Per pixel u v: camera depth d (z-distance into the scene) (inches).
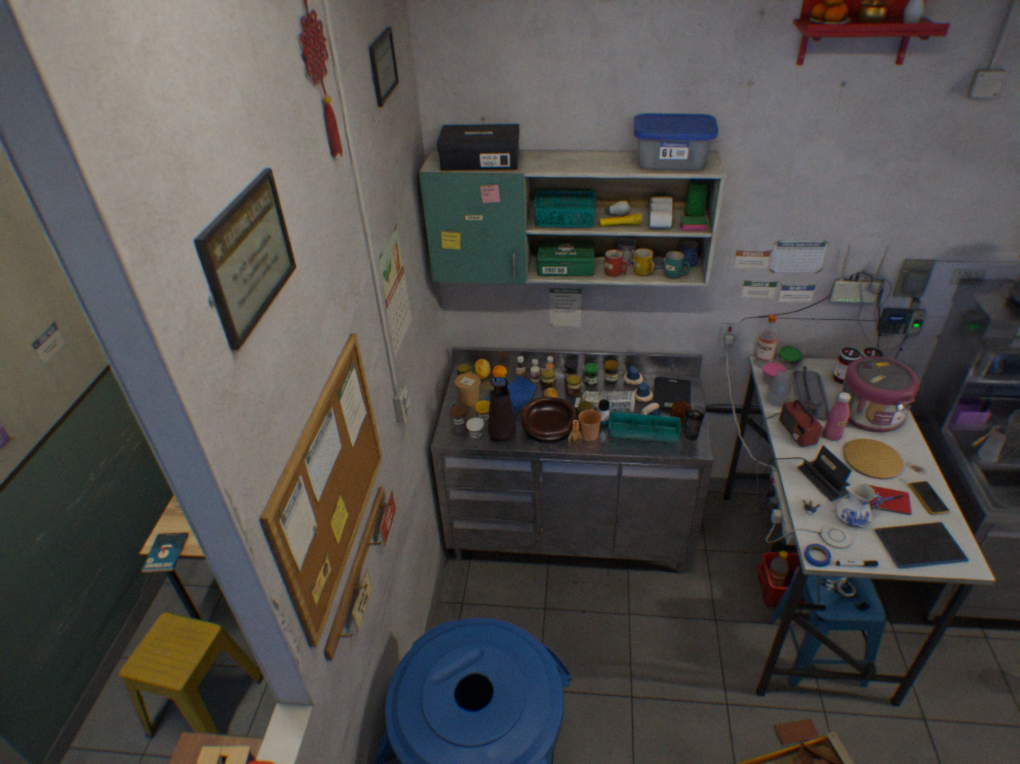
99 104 38.68
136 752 114.37
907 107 102.03
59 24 35.61
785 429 115.13
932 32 88.83
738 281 122.23
